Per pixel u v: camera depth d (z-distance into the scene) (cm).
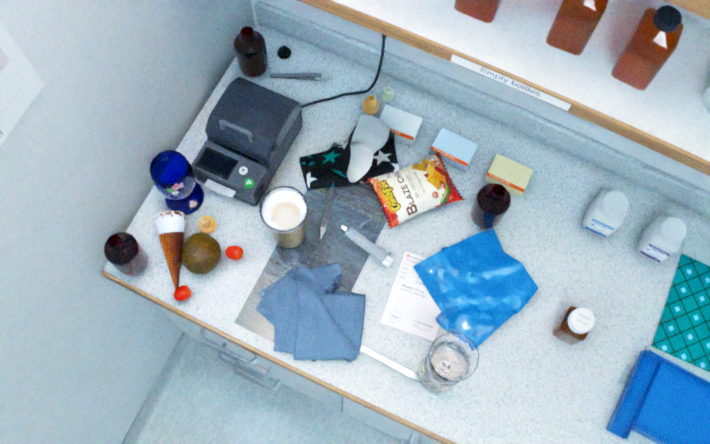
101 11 101.7
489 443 125.5
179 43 129.9
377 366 130.2
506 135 146.9
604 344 132.0
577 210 141.3
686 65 95.6
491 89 141.0
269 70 151.5
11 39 85.1
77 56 101.1
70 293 131.4
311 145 145.5
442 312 133.5
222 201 141.0
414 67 144.1
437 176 138.5
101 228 132.6
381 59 142.0
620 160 138.6
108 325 155.2
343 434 211.8
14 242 106.0
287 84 150.3
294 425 212.5
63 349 138.2
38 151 102.2
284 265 136.6
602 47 96.3
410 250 138.0
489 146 146.0
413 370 130.0
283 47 152.0
